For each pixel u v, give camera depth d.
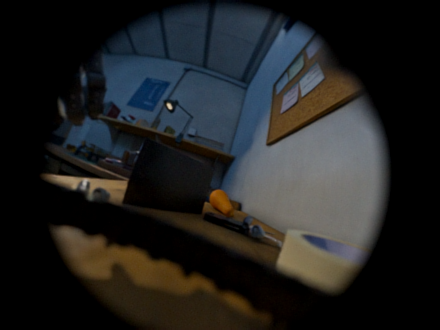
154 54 1.121
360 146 0.113
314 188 0.191
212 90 1.248
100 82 0.060
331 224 0.135
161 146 0.153
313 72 0.219
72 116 0.056
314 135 0.219
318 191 0.180
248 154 0.639
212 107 1.215
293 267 0.057
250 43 0.821
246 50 0.912
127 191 0.126
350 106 0.130
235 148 1.011
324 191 0.167
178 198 0.177
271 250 0.118
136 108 1.045
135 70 1.090
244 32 0.721
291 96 0.322
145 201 0.142
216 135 1.179
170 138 0.871
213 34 0.806
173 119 1.111
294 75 0.313
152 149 0.145
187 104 1.162
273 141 0.391
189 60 1.193
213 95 1.240
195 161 0.195
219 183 1.122
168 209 0.166
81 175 0.382
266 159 0.424
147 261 0.053
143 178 0.139
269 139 0.421
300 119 0.264
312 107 0.223
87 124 0.904
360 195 0.103
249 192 0.483
